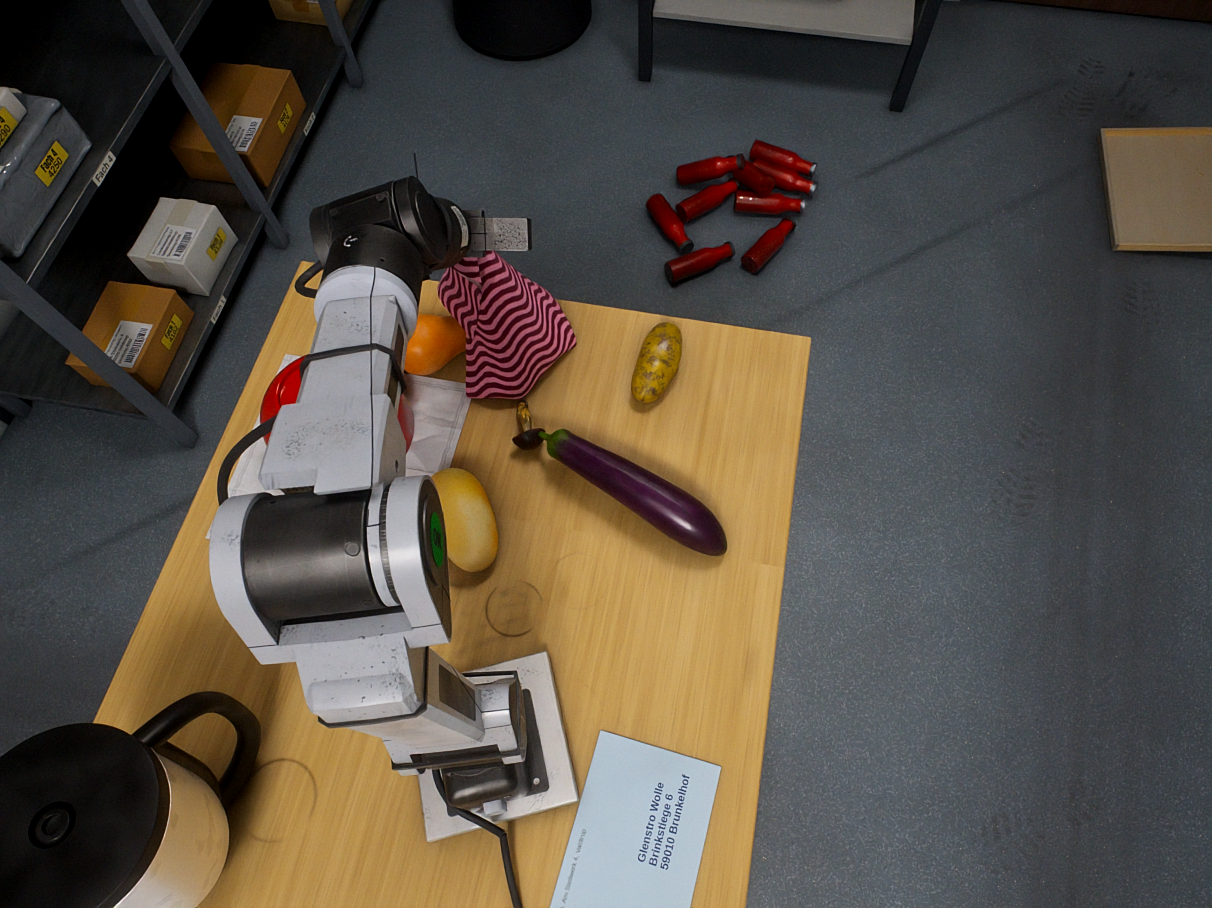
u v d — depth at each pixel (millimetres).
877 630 1649
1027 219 2091
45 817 527
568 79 2348
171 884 567
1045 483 1777
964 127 2232
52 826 529
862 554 1718
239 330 2000
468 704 516
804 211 2119
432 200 563
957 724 1568
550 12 2286
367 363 415
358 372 410
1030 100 2270
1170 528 1727
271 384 816
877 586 1688
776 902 1447
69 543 1770
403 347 463
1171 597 1664
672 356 875
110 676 1645
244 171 1876
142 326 1731
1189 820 1488
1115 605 1659
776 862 1474
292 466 364
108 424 1895
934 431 1838
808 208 2123
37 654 1668
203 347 1981
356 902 686
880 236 2078
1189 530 1724
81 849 518
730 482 842
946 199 2125
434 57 2400
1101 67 2319
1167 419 1837
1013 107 2260
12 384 1783
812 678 1611
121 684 768
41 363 1805
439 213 572
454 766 597
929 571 1699
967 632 1643
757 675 758
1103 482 1775
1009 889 1447
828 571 1704
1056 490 1770
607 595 794
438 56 2402
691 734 737
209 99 1993
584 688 757
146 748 557
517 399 890
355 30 2269
